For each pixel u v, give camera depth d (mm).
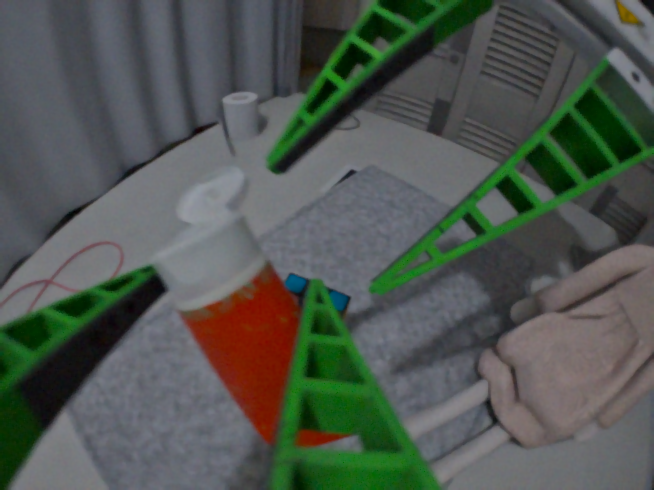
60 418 167
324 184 432
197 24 388
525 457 189
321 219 374
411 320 286
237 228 78
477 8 77
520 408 189
